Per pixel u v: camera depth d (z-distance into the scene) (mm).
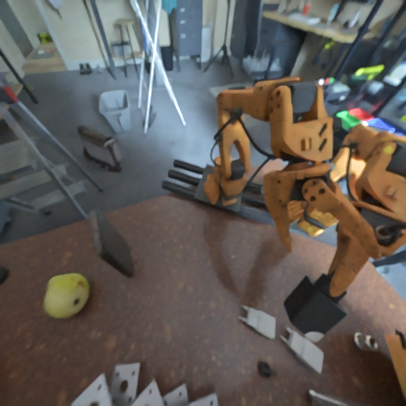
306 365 267
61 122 1933
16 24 3072
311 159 160
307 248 386
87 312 304
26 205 1020
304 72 2532
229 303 318
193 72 2973
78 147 1682
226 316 306
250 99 193
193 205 447
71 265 350
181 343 282
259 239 396
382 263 598
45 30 3857
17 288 323
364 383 261
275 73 1894
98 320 297
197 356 274
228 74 2966
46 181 848
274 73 1892
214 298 322
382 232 144
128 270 301
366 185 181
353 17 1669
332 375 265
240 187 338
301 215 386
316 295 179
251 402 246
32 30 3572
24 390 247
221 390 252
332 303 176
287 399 249
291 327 300
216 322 301
